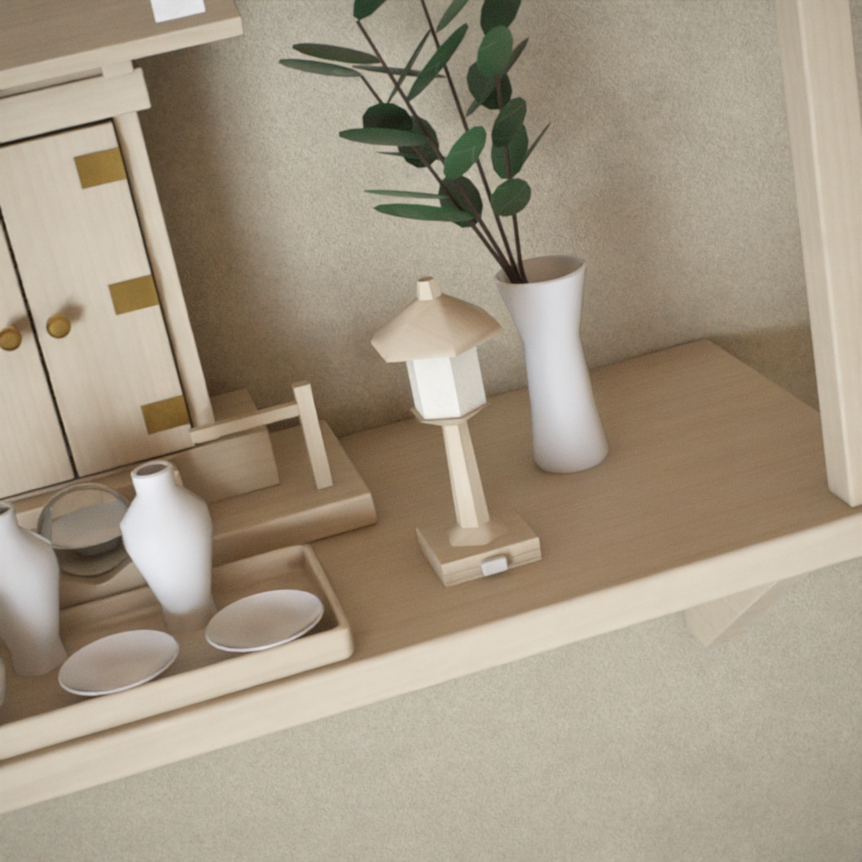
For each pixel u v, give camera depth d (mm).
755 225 1012
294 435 950
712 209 1002
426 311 752
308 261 949
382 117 811
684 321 1021
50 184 806
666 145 982
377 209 845
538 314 845
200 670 719
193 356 858
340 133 793
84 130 802
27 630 757
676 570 758
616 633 1079
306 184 935
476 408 770
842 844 1182
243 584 815
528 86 949
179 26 772
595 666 1083
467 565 781
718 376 963
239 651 728
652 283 1007
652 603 759
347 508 855
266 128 919
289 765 1049
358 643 749
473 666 746
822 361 767
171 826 1042
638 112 971
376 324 972
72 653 782
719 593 767
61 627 799
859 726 1152
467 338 745
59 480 854
